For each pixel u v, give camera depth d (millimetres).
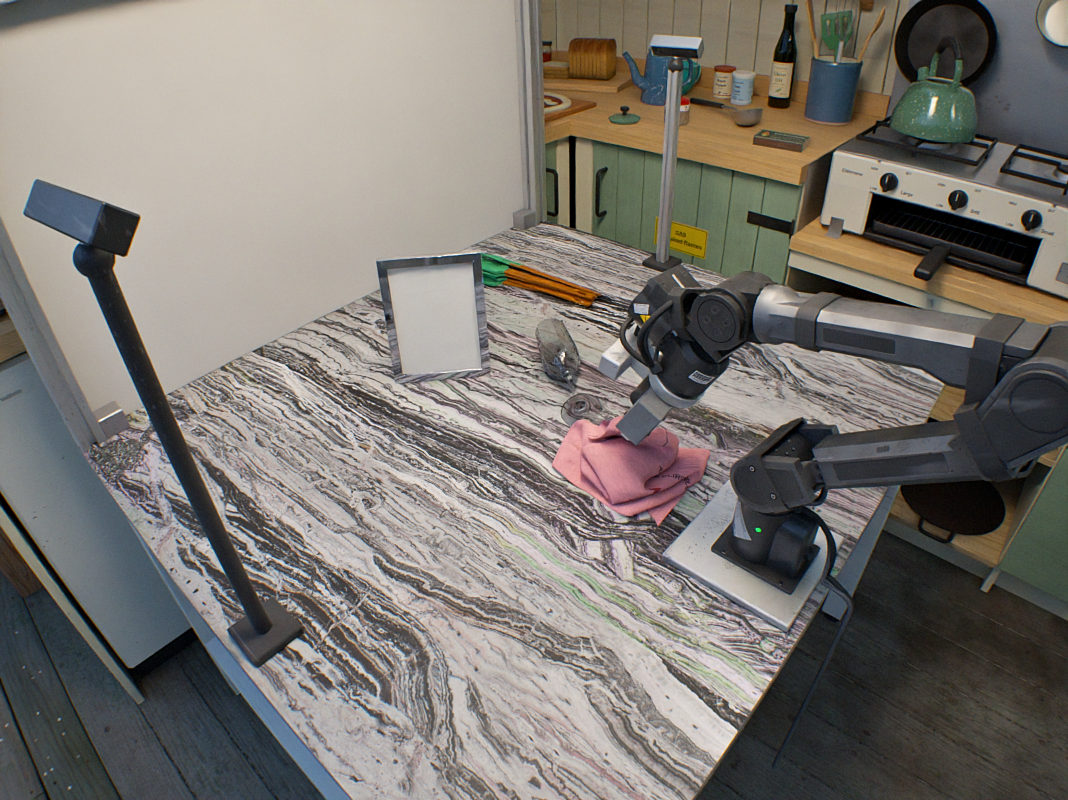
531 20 1274
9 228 781
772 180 1383
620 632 668
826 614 1459
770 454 637
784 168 1331
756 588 690
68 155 803
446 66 1216
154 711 1332
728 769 1205
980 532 1476
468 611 697
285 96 1005
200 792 1194
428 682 631
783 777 1183
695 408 961
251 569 751
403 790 547
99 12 759
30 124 753
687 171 1517
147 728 1300
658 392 707
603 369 722
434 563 751
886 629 1426
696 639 657
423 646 664
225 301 1067
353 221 1200
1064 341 407
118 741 1274
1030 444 412
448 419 964
